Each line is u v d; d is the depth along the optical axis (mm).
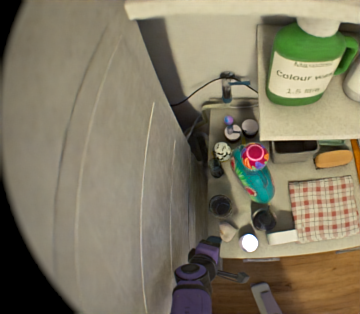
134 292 258
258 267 1492
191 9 214
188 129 1087
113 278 214
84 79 208
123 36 297
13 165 96
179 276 405
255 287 1258
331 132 518
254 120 940
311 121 524
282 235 713
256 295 1231
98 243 205
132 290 254
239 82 781
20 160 105
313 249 785
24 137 113
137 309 249
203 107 920
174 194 584
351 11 228
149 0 196
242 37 688
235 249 756
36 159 126
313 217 835
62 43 158
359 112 551
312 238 796
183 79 840
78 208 181
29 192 111
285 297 1401
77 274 147
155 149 460
